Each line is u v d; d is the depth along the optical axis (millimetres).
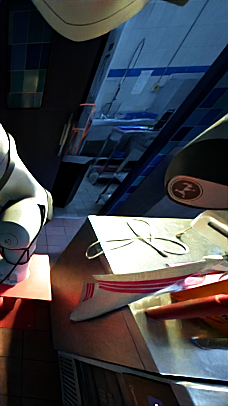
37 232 305
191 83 2500
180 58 2576
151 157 1442
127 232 675
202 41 2420
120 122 3020
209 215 215
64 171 2009
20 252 407
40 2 103
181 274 318
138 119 2972
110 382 572
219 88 1042
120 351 459
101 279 559
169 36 2405
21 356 1105
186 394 288
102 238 651
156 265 546
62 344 903
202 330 398
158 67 2676
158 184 1463
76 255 853
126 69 2724
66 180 2090
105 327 539
